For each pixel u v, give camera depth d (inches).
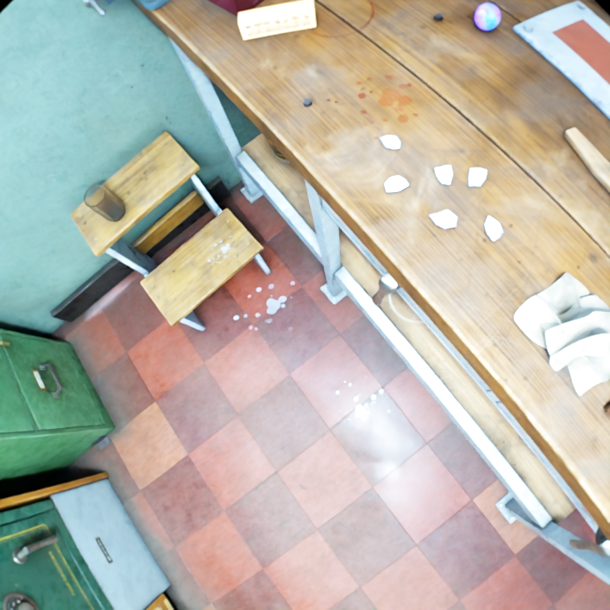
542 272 14.95
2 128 28.92
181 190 51.04
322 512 45.76
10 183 33.56
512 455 36.46
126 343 54.33
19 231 38.58
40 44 25.62
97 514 43.69
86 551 38.14
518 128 16.55
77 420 45.04
